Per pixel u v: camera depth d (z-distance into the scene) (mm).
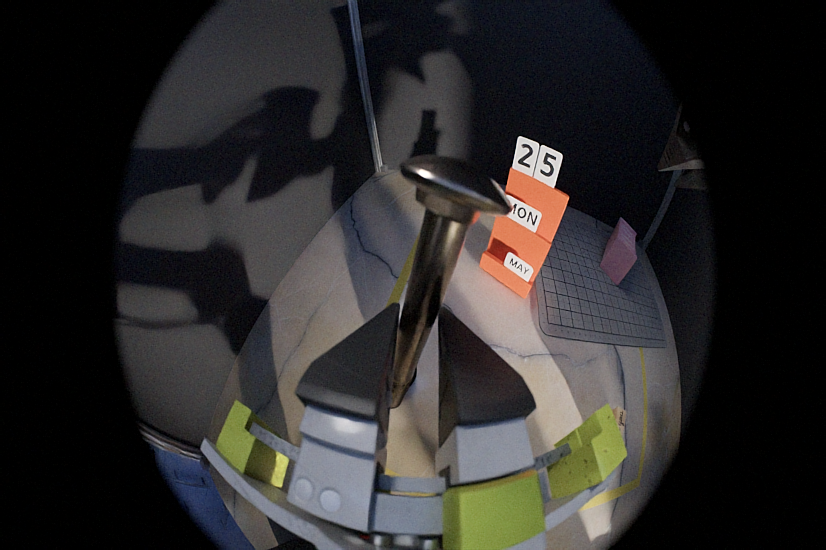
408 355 90
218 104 88
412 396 182
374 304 258
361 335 67
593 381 141
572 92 185
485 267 261
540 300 226
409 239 331
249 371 197
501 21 153
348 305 261
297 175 288
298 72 191
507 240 231
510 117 306
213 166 124
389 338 67
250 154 180
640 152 134
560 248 279
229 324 196
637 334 141
